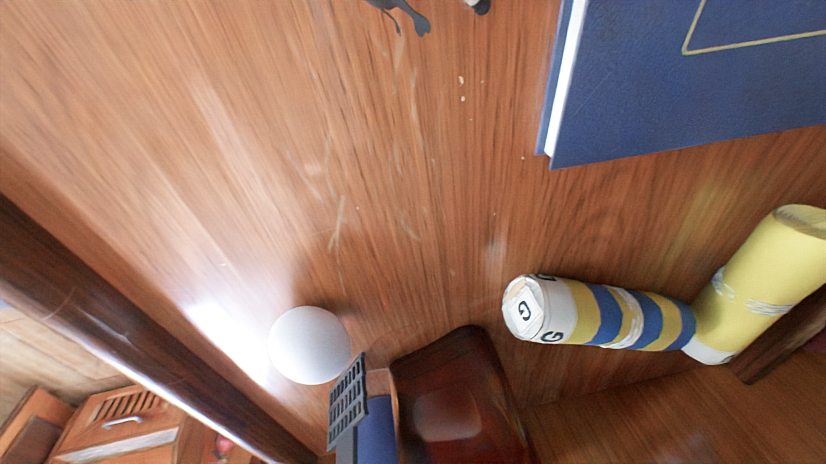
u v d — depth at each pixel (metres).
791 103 0.146
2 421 1.688
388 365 0.275
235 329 0.214
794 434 0.332
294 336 0.178
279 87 0.125
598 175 0.177
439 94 0.136
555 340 0.196
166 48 0.112
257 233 0.168
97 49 0.110
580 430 0.366
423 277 0.209
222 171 0.143
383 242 0.185
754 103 0.143
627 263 0.233
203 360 0.230
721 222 0.220
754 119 0.149
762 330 0.237
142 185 0.142
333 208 0.165
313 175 0.151
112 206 0.146
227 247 0.170
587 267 0.229
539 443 0.364
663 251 0.231
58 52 0.108
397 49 0.123
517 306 0.210
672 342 0.227
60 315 0.151
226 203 0.154
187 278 0.180
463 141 0.152
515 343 0.284
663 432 0.352
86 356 1.463
